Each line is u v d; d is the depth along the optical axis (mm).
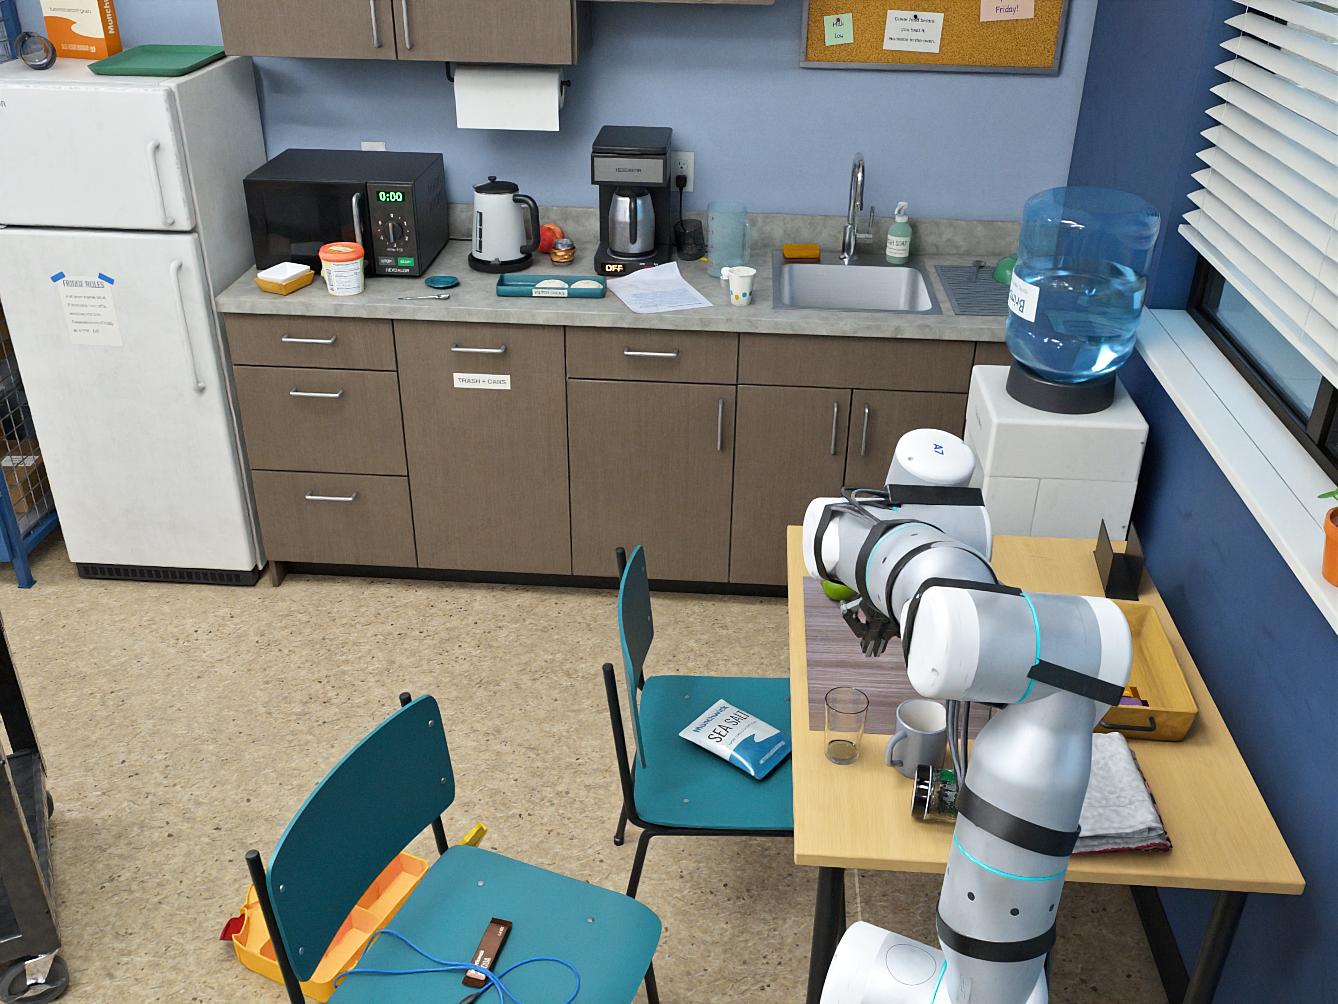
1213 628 2272
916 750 1813
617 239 3331
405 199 3188
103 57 3219
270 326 3199
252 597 3574
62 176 3028
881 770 1862
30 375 3301
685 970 2433
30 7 3433
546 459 3335
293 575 3681
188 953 2451
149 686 3201
